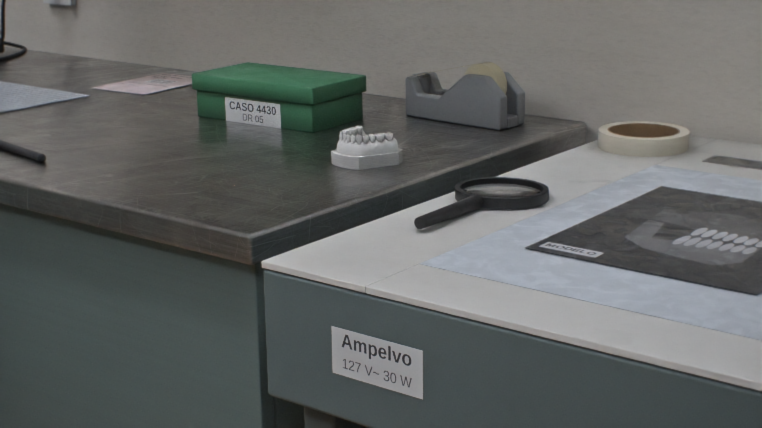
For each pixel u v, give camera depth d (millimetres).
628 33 1541
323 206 1224
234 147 1475
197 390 1264
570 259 1056
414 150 1448
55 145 1497
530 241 1106
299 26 1861
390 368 1000
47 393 1425
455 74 1710
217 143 1496
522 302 958
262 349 1200
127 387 1333
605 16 1555
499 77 1553
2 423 1495
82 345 1365
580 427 902
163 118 1642
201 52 1998
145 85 1869
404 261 1057
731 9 1455
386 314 991
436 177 1351
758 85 1456
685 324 909
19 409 1467
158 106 1721
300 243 1194
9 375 1464
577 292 978
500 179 1279
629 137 1410
